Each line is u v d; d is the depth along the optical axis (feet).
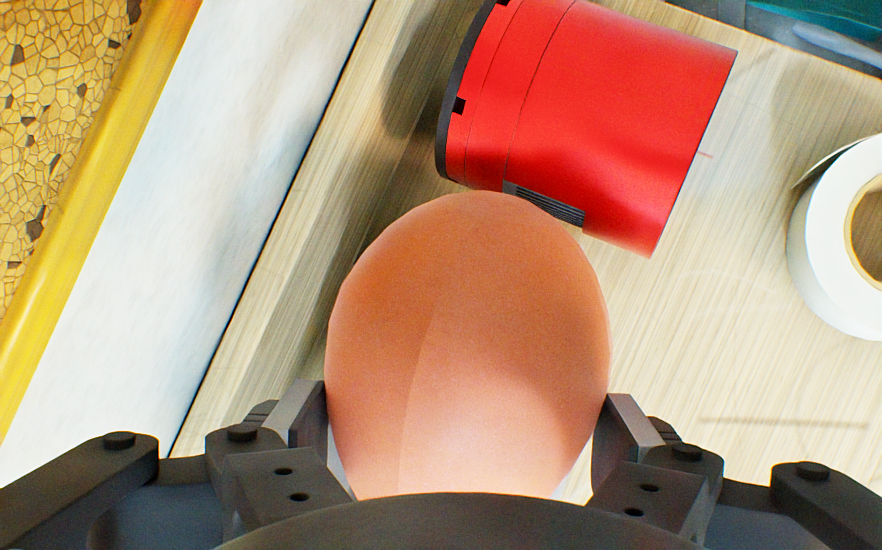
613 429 0.543
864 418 1.251
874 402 1.250
